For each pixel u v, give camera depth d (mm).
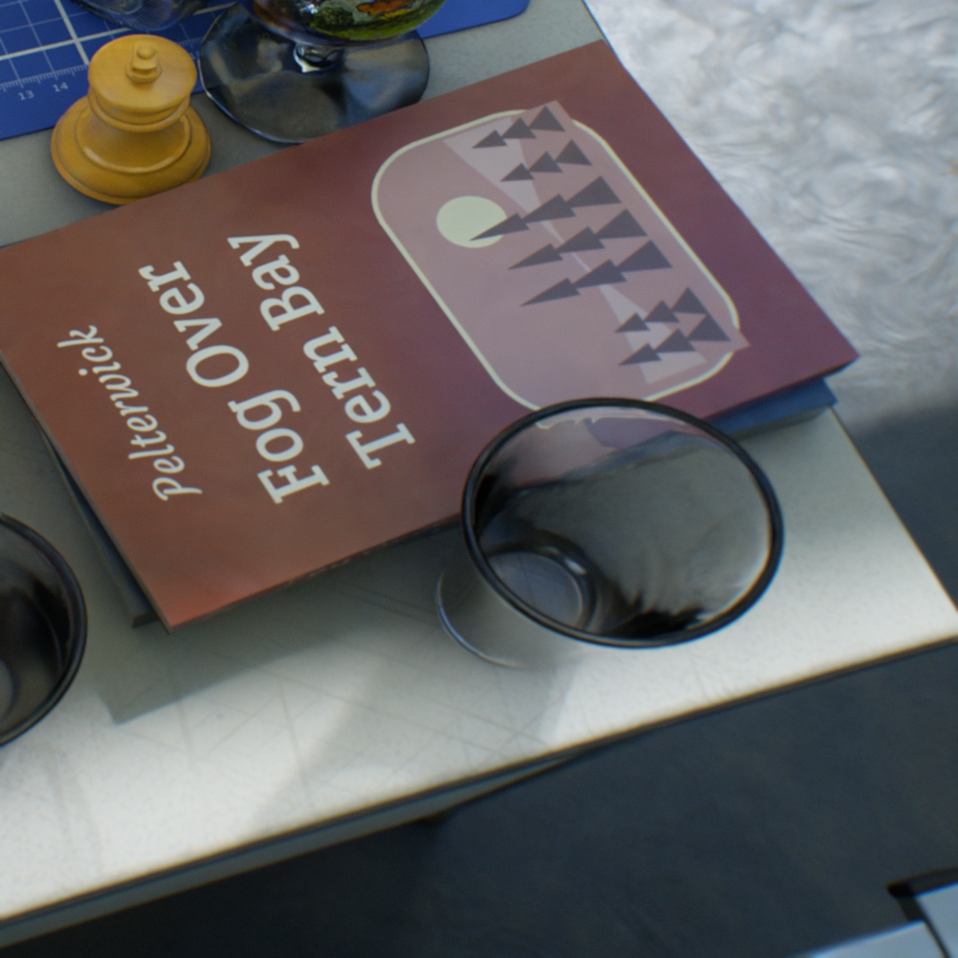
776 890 1401
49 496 615
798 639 605
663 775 1428
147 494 576
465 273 608
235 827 578
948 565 1498
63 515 613
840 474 627
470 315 602
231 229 611
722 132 1640
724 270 611
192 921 1378
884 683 1461
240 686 594
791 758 1437
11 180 658
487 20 687
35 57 675
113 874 572
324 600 605
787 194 1619
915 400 1550
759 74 1663
